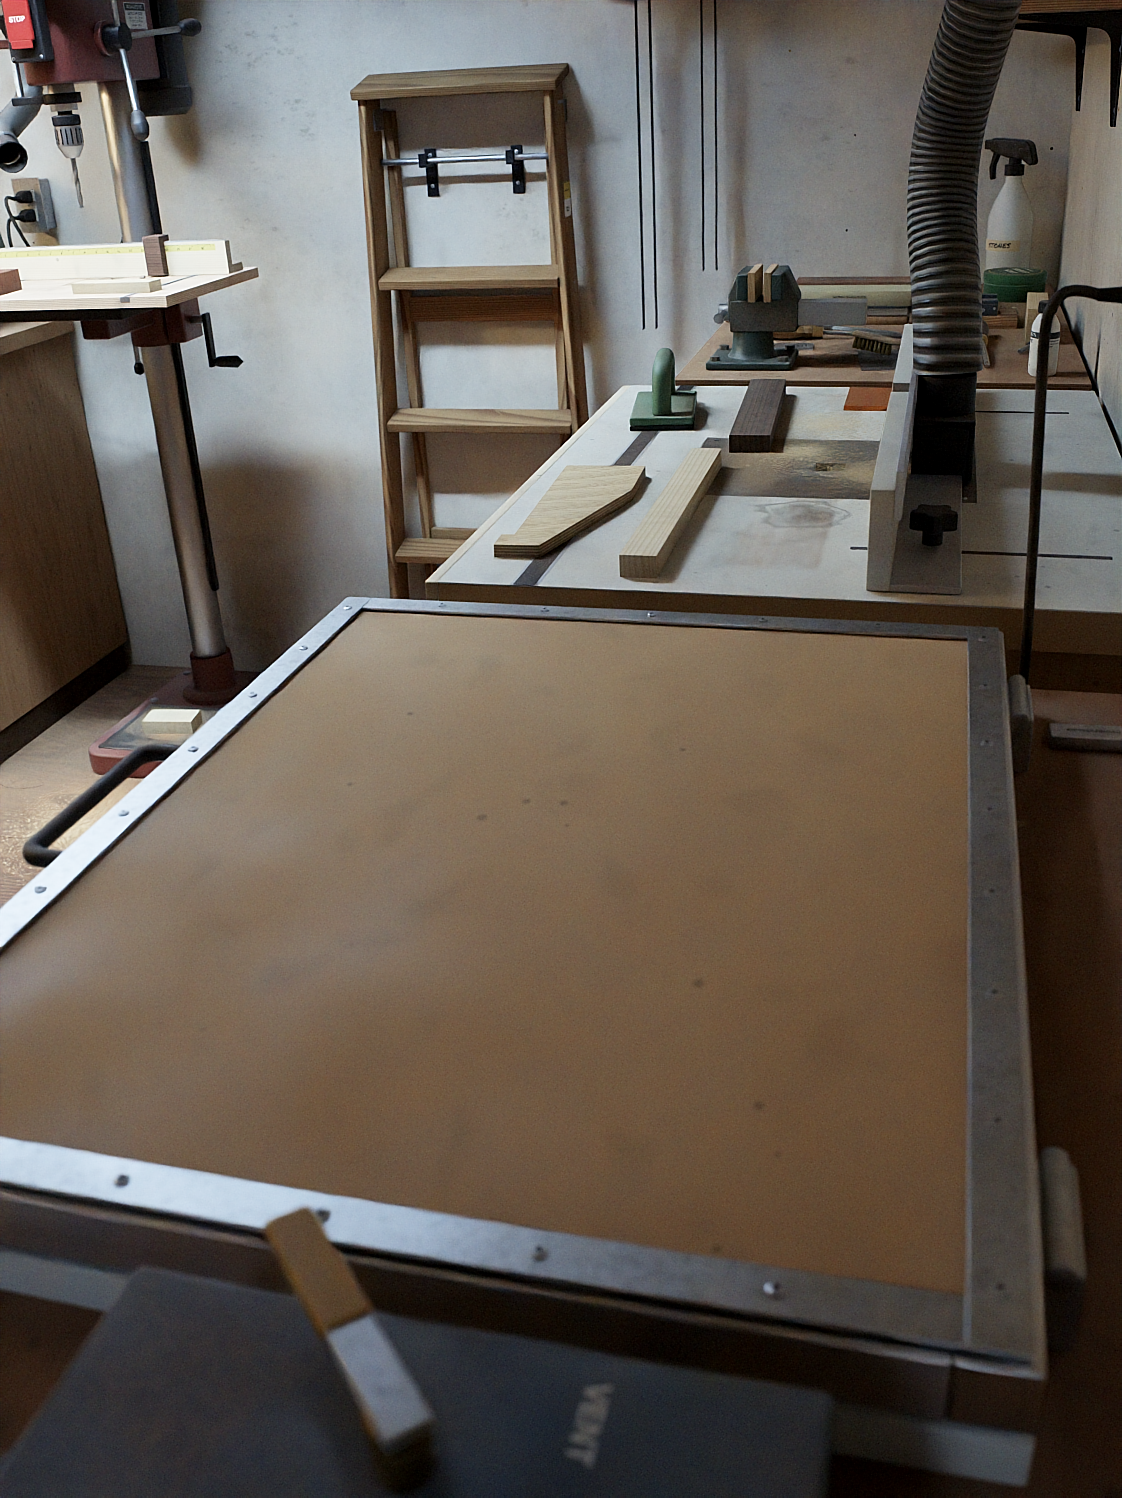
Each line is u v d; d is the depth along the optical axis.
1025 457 1.457
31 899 0.728
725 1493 0.353
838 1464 0.477
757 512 1.322
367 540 3.147
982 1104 0.551
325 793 0.828
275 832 0.788
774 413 1.602
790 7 2.454
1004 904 0.679
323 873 0.744
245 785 0.842
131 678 3.384
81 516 3.197
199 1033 0.623
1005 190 2.416
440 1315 0.500
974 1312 0.459
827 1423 0.371
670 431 1.630
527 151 2.682
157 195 2.911
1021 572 1.138
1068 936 0.757
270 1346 0.402
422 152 2.734
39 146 2.928
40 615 3.074
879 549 1.096
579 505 1.330
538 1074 0.587
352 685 0.973
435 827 0.784
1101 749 0.950
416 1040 0.611
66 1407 0.385
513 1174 0.534
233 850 0.771
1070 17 1.712
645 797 0.804
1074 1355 0.512
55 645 3.137
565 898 0.710
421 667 0.996
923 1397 0.456
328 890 0.728
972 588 1.110
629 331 2.788
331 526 3.155
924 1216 0.503
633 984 0.641
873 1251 0.490
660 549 1.174
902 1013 0.611
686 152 2.609
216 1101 0.580
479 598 1.183
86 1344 0.405
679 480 1.363
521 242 2.763
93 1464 0.368
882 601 1.094
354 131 2.749
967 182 1.330
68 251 2.610
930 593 1.104
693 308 2.735
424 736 0.892
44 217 2.948
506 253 2.781
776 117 2.542
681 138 2.600
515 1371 0.390
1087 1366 0.507
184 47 2.758
